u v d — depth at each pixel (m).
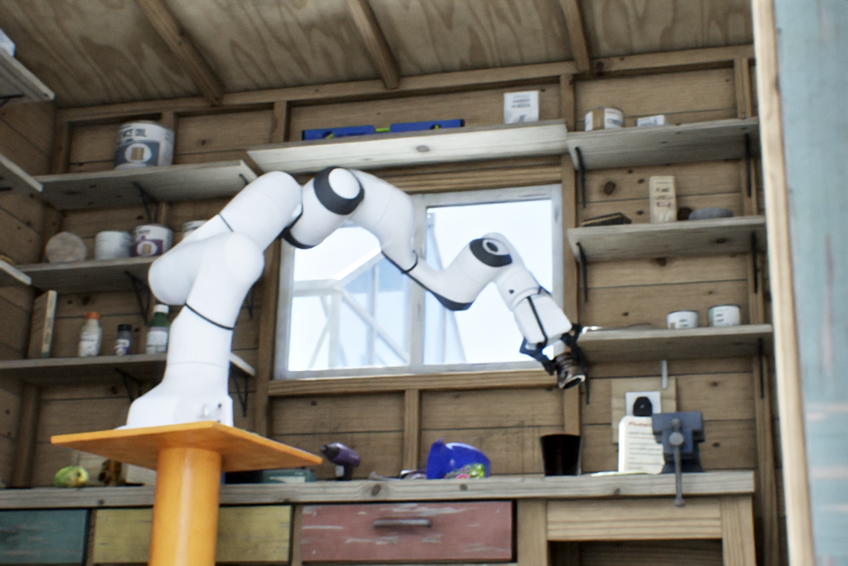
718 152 3.326
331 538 2.656
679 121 3.480
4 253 3.571
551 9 3.357
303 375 3.478
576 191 3.470
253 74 3.692
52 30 3.528
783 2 0.908
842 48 0.887
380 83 3.675
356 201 2.561
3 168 3.149
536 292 2.814
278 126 3.707
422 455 3.348
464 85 3.622
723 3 3.306
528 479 2.590
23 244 3.670
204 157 3.782
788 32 0.900
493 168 3.562
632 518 2.559
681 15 3.360
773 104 0.927
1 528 2.789
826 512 0.794
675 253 3.291
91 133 3.899
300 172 3.618
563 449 2.664
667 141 3.269
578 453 2.682
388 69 3.533
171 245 3.565
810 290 0.840
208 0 3.376
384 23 3.441
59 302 3.738
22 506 2.824
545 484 2.580
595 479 2.560
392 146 3.444
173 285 2.374
